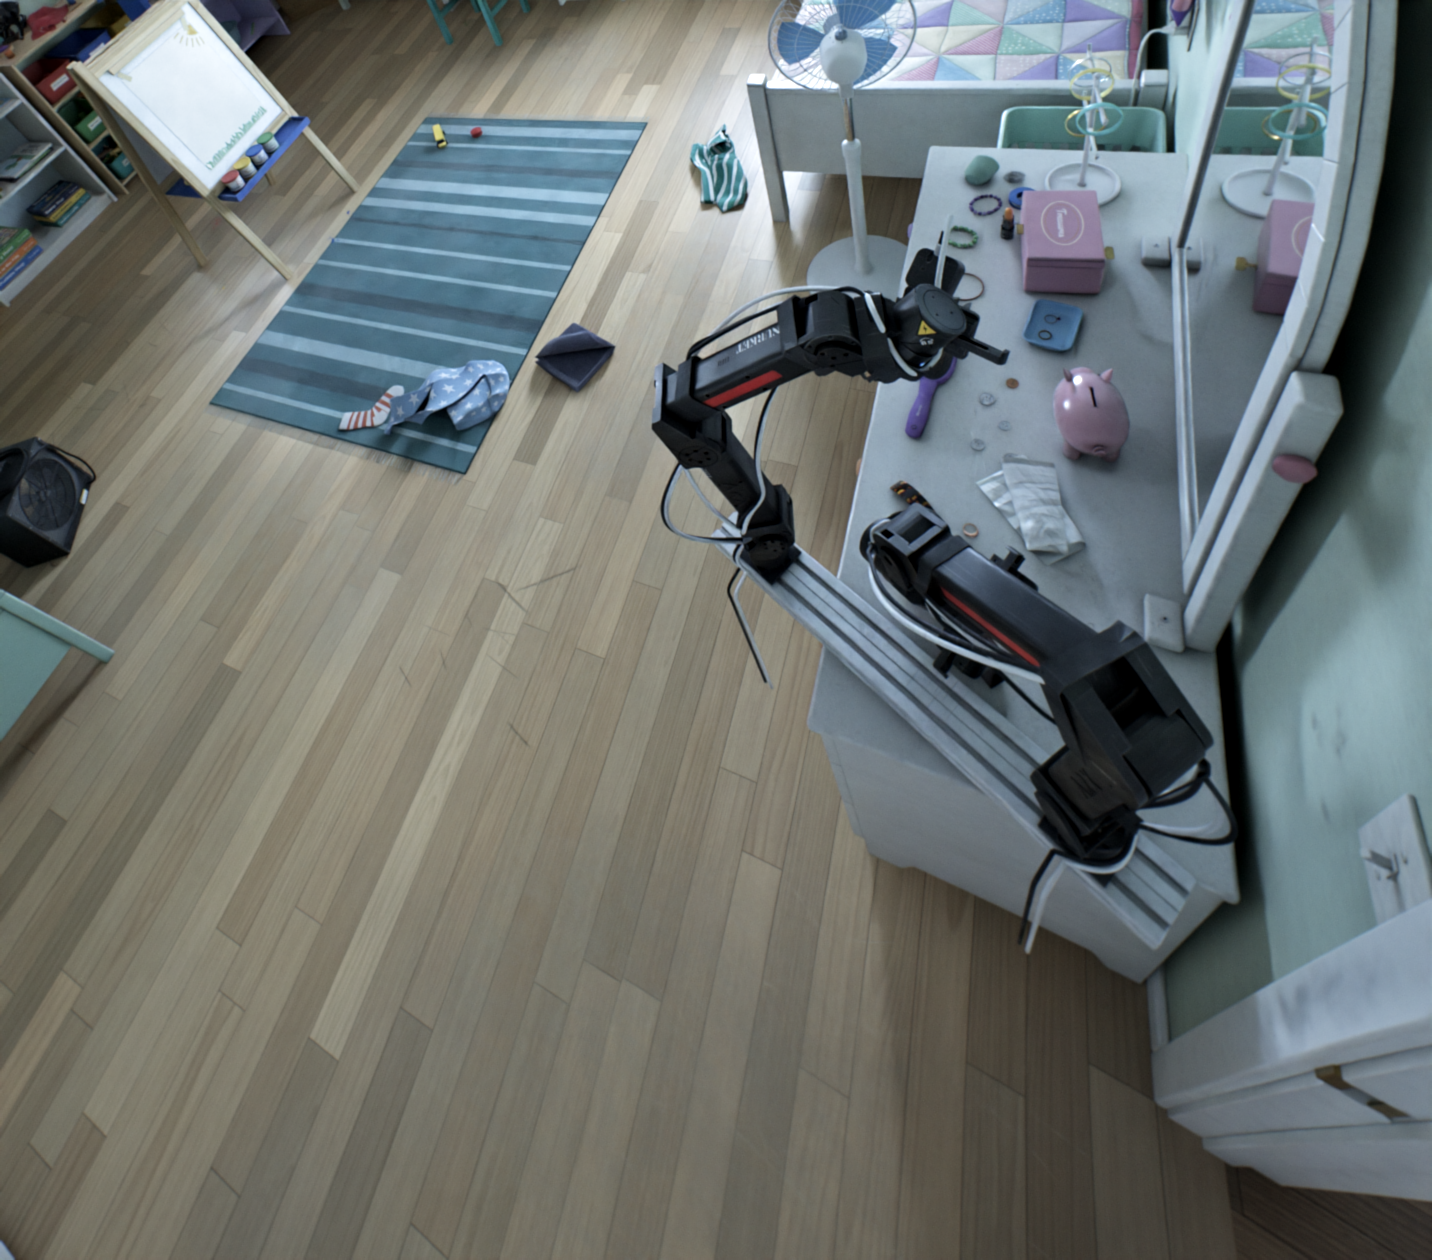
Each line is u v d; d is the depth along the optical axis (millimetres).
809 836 1737
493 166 3697
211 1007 1871
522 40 4413
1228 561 939
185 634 2533
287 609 2481
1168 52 2272
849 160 2313
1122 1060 1435
